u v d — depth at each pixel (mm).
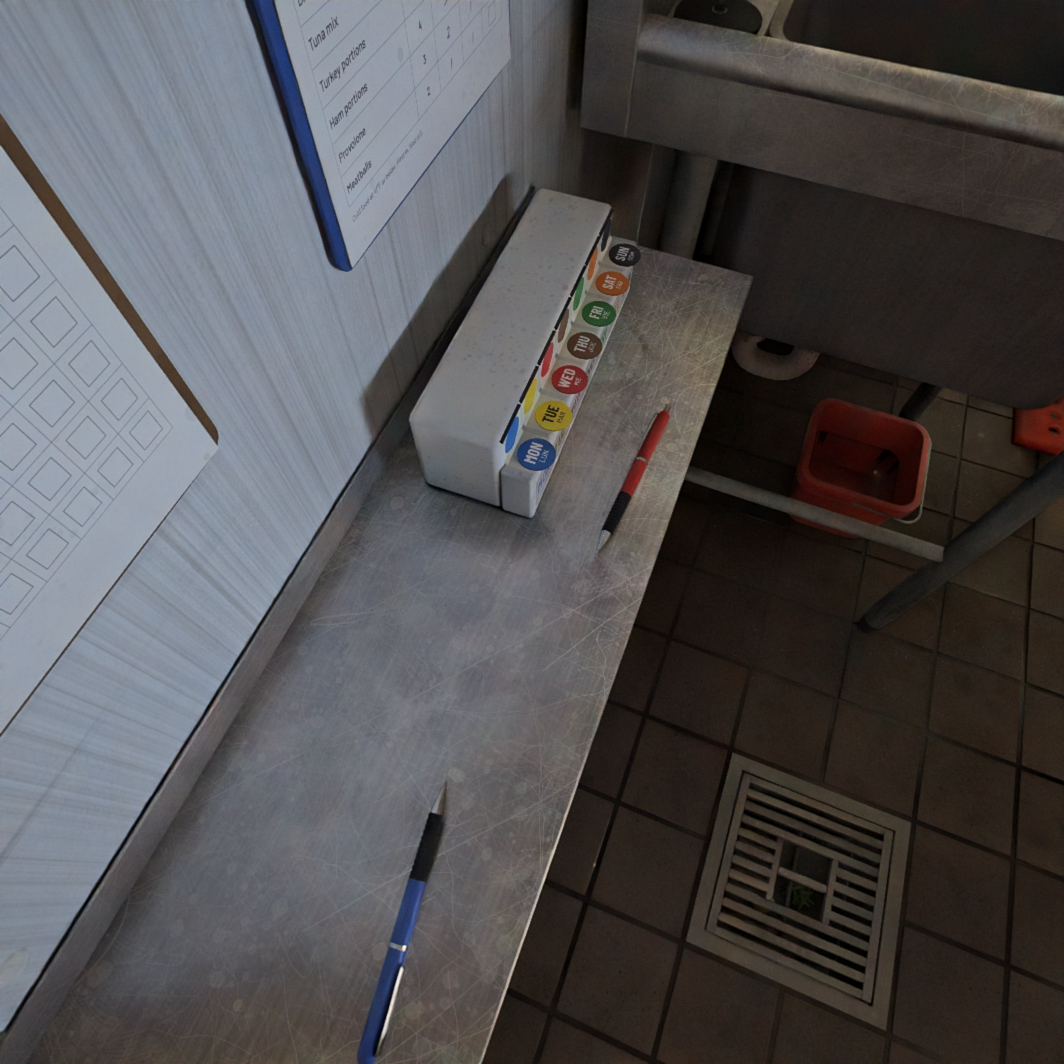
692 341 548
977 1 835
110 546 260
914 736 1187
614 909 1061
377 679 416
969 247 656
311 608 438
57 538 236
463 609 438
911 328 755
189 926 354
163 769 359
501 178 523
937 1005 1004
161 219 242
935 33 875
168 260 251
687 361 538
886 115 518
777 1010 1001
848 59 508
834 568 1337
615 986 1012
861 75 506
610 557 456
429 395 421
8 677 236
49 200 196
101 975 344
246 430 329
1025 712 1206
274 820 378
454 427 411
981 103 492
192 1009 337
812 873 1214
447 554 456
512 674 418
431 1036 333
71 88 198
